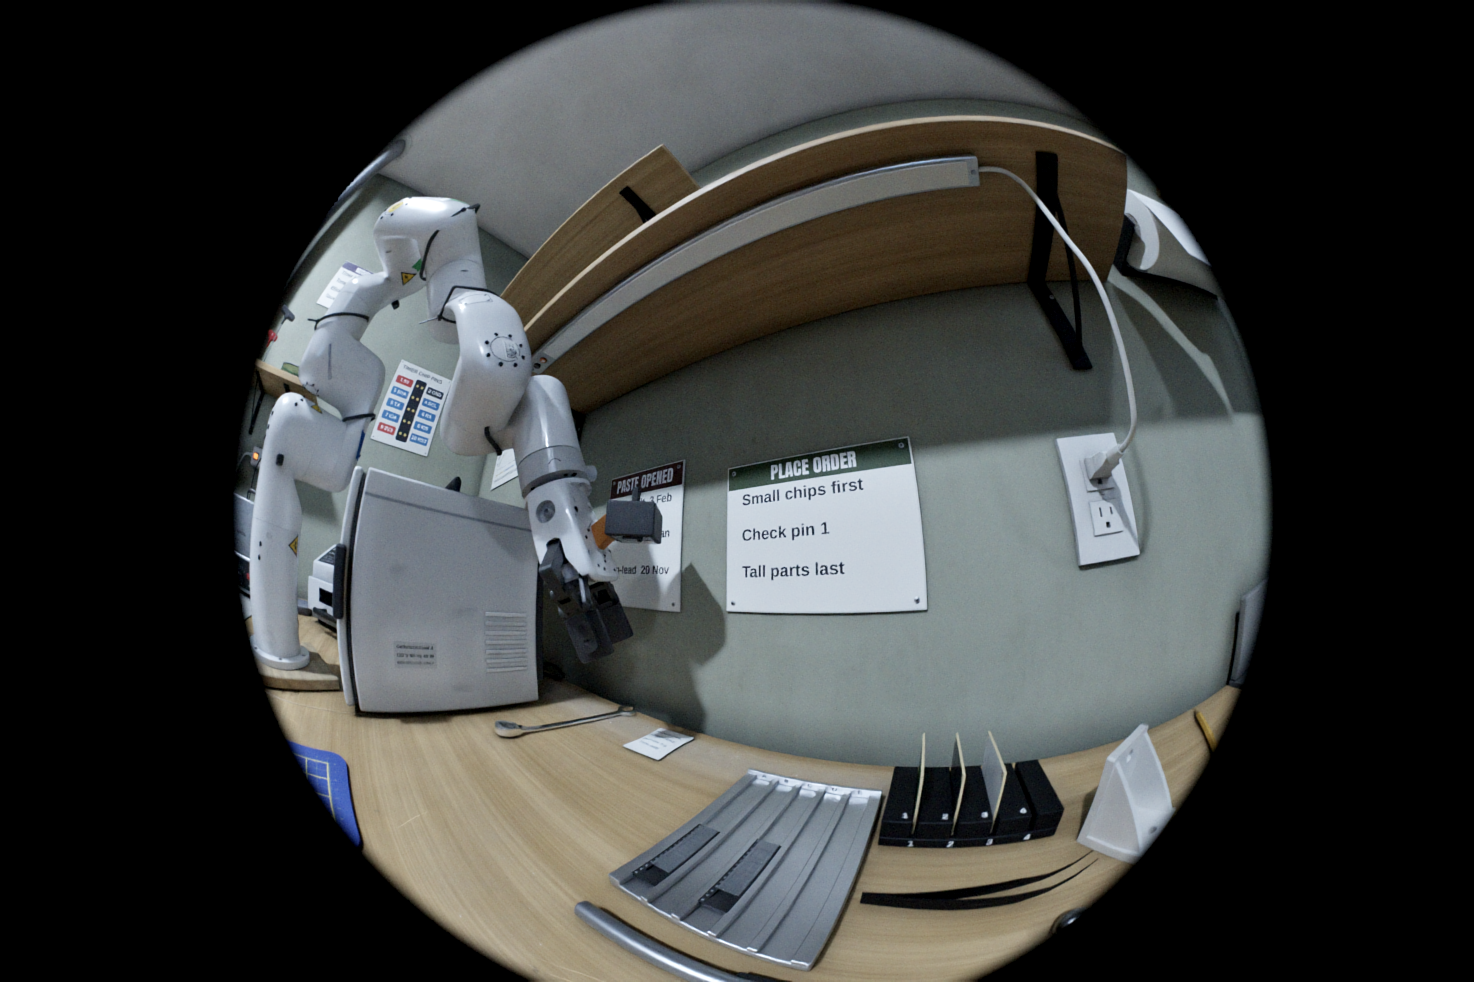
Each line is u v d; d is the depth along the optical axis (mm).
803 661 290
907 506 273
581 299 304
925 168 143
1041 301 223
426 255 176
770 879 97
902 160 148
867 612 271
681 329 377
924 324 296
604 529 293
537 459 271
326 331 113
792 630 303
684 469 408
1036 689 184
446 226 163
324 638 195
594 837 119
